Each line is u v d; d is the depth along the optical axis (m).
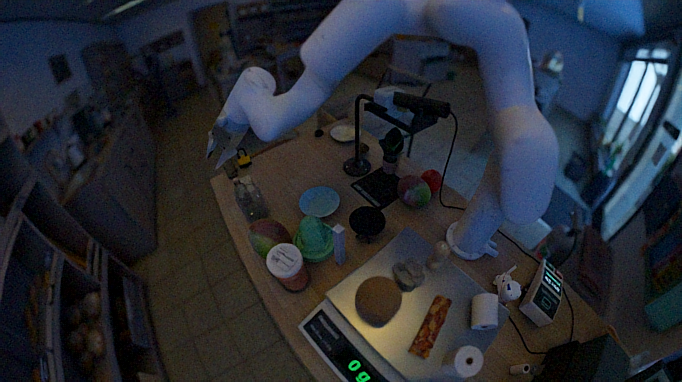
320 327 0.375
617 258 0.789
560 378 0.202
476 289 0.374
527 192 0.261
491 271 0.493
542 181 0.241
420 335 0.315
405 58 3.362
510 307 0.420
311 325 0.383
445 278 0.396
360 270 0.416
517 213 0.296
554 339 0.333
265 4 4.004
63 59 0.680
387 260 0.429
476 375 0.325
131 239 1.245
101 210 0.954
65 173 0.852
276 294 0.473
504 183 0.279
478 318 0.301
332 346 0.353
